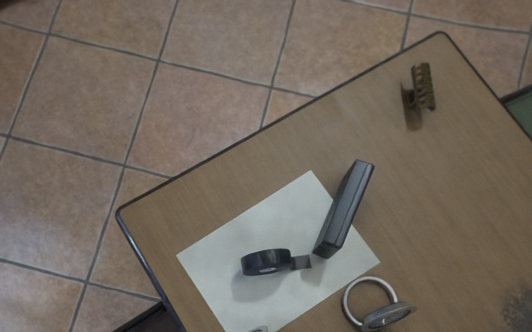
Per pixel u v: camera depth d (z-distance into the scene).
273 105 1.607
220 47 1.655
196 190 0.776
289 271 0.746
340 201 0.690
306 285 0.741
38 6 1.688
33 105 1.603
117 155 1.565
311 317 0.730
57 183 1.543
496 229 0.763
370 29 1.673
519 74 1.635
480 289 0.741
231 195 0.774
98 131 1.584
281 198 0.773
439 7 1.692
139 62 1.641
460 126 0.802
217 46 1.656
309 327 0.727
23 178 1.546
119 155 1.565
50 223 1.513
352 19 1.682
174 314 0.731
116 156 1.565
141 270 1.481
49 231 1.507
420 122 0.803
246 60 1.644
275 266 0.684
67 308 1.454
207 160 0.788
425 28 1.674
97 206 1.526
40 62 1.639
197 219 0.765
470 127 0.802
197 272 0.745
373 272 0.746
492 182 0.780
